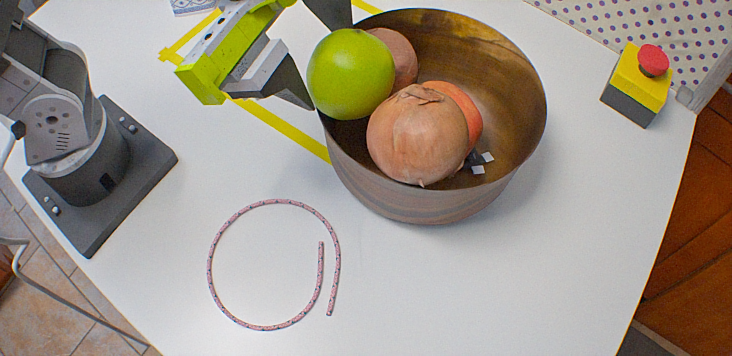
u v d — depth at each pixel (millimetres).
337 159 406
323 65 341
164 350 381
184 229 437
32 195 432
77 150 380
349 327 398
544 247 435
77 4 603
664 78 476
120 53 548
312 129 493
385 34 404
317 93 354
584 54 559
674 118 516
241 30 294
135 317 393
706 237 793
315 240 435
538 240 438
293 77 329
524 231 442
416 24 462
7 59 272
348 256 429
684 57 495
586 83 535
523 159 381
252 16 299
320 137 488
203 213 445
